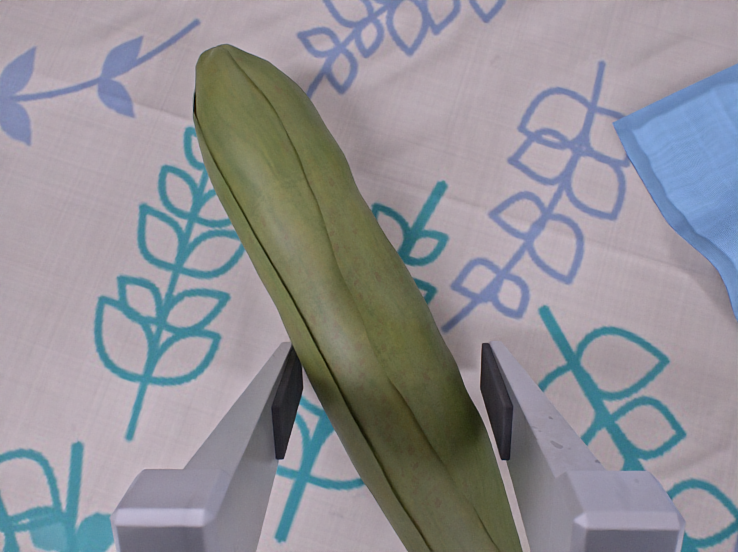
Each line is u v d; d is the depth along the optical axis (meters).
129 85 0.184
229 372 0.167
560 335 0.169
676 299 0.171
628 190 0.178
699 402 0.166
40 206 0.177
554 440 0.105
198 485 0.088
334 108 0.183
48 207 0.177
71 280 0.172
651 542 0.080
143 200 0.177
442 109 0.183
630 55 0.186
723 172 0.177
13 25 0.188
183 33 0.188
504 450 0.128
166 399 0.166
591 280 0.172
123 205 0.177
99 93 0.184
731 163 0.178
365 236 0.140
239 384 0.167
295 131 0.140
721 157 0.178
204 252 0.174
